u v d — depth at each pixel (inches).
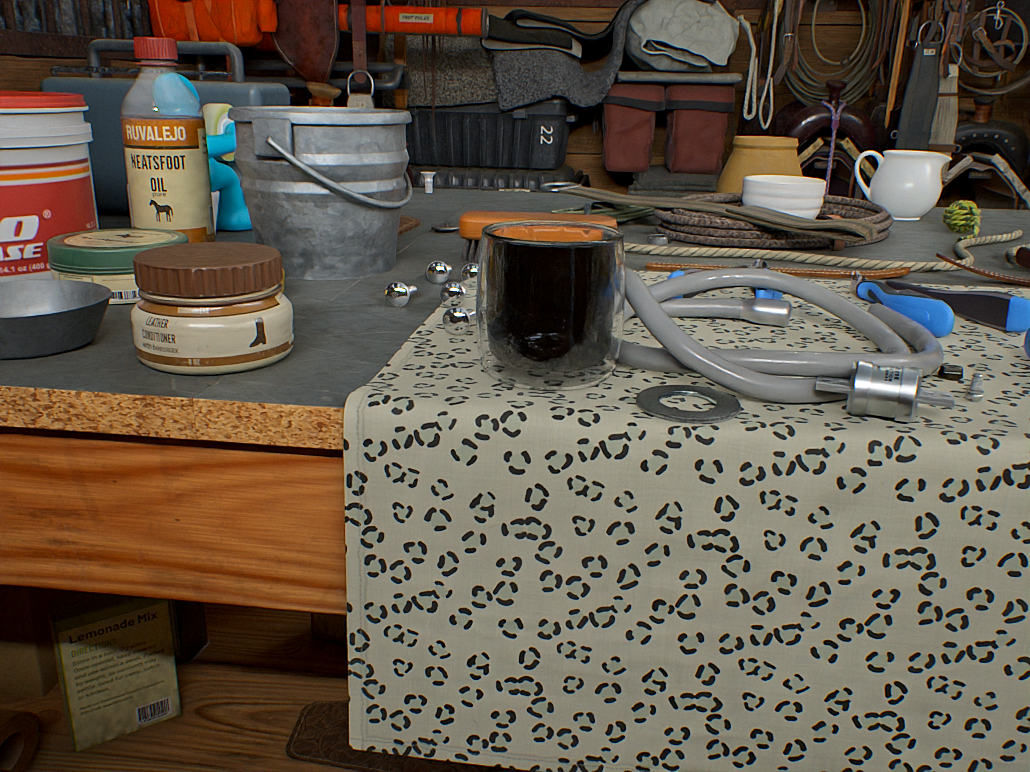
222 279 20.01
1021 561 17.80
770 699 19.43
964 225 43.07
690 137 140.15
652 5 131.06
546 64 133.43
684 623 19.16
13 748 43.27
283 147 28.21
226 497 20.54
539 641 19.70
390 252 31.87
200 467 20.38
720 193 44.76
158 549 21.22
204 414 19.28
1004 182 130.72
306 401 19.11
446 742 20.86
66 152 29.08
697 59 130.18
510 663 19.97
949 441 17.49
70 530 21.36
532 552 19.05
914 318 25.17
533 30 136.97
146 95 40.12
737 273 26.04
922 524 17.79
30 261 28.56
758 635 18.99
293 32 111.47
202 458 20.30
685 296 28.19
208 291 19.92
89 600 44.35
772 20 132.50
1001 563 17.86
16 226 28.03
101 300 22.10
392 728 20.95
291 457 20.01
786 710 19.46
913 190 46.10
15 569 21.91
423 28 110.23
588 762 20.54
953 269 34.33
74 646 43.43
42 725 46.84
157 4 105.79
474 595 19.56
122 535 21.22
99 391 19.44
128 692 45.69
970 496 17.52
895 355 19.83
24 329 20.76
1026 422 18.79
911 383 18.01
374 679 20.59
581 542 18.83
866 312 24.23
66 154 29.09
